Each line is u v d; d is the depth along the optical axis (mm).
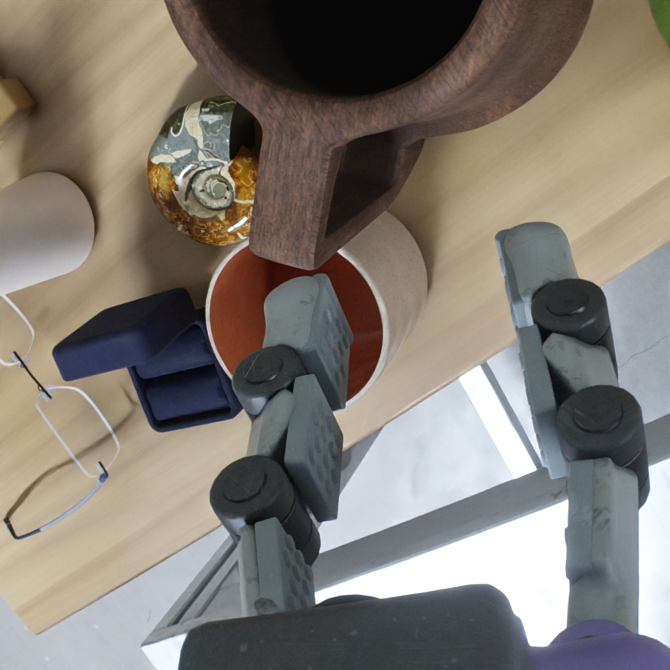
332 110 246
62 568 570
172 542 533
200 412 476
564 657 92
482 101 298
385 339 363
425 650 74
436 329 442
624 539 119
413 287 399
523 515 439
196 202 440
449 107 258
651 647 90
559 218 407
